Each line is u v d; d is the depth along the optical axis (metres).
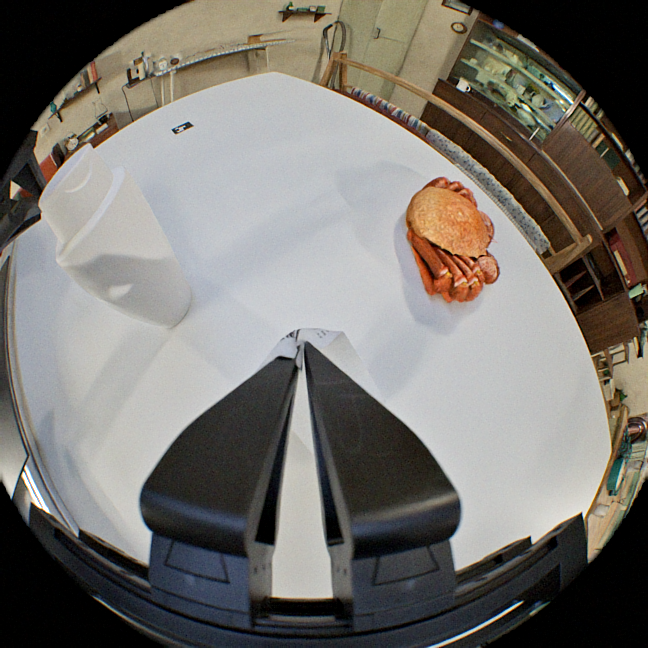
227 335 0.211
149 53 0.455
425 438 0.208
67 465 0.136
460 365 0.234
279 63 1.251
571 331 0.287
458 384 0.227
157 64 0.560
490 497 0.195
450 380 0.227
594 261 1.220
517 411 0.229
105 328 0.192
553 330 0.275
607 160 0.481
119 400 0.177
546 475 0.208
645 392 0.800
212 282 0.223
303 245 0.246
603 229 0.867
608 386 1.361
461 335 0.243
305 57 1.290
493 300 0.265
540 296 0.288
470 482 0.199
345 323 0.229
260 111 0.326
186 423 0.184
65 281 0.194
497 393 0.231
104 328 0.192
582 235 1.037
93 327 0.190
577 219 1.007
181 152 0.274
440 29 0.704
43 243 0.199
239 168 0.271
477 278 0.227
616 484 0.282
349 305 0.234
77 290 0.195
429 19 0.632
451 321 0.246
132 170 0.256
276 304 0.225
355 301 0.236
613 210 0.666
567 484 0.206
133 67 0.482
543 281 0.301
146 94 0.812
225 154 0.278
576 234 0.388
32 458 0.104
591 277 1.244
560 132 0.701
